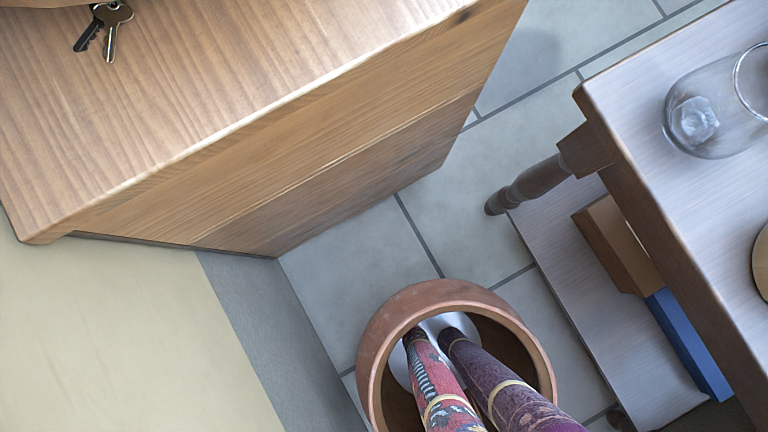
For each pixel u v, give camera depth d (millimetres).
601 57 1310
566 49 1313
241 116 359
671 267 587
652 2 1330
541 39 1317
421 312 770
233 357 628
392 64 433
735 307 449
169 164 358
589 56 1310
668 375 1020
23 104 360
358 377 911
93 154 355
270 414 645
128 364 406
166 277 564
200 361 534
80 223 370
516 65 1307
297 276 1236
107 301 425
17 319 317
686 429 1130
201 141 357
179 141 357
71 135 357
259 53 365
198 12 370
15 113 360
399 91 511
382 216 1255
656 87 476
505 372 654
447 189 1264
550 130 1284
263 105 360
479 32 472
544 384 772
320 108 441
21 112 360
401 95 526
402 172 977
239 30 368
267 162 501
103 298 422
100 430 335
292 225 889
